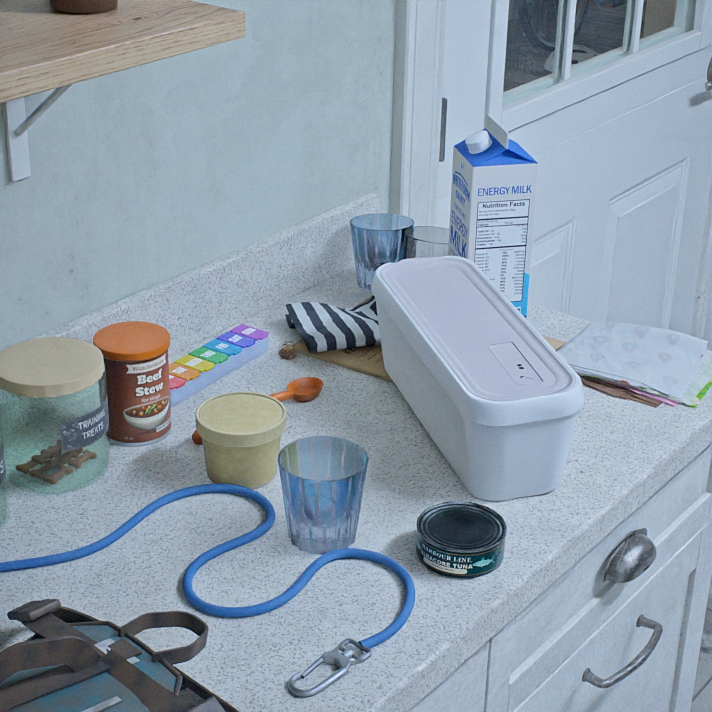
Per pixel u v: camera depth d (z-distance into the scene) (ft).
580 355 5.628
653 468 4.974
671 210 9.418
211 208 5.719
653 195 9.148
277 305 6.129
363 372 5.569
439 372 4.779
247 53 5.623
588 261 8.629
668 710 6.262
